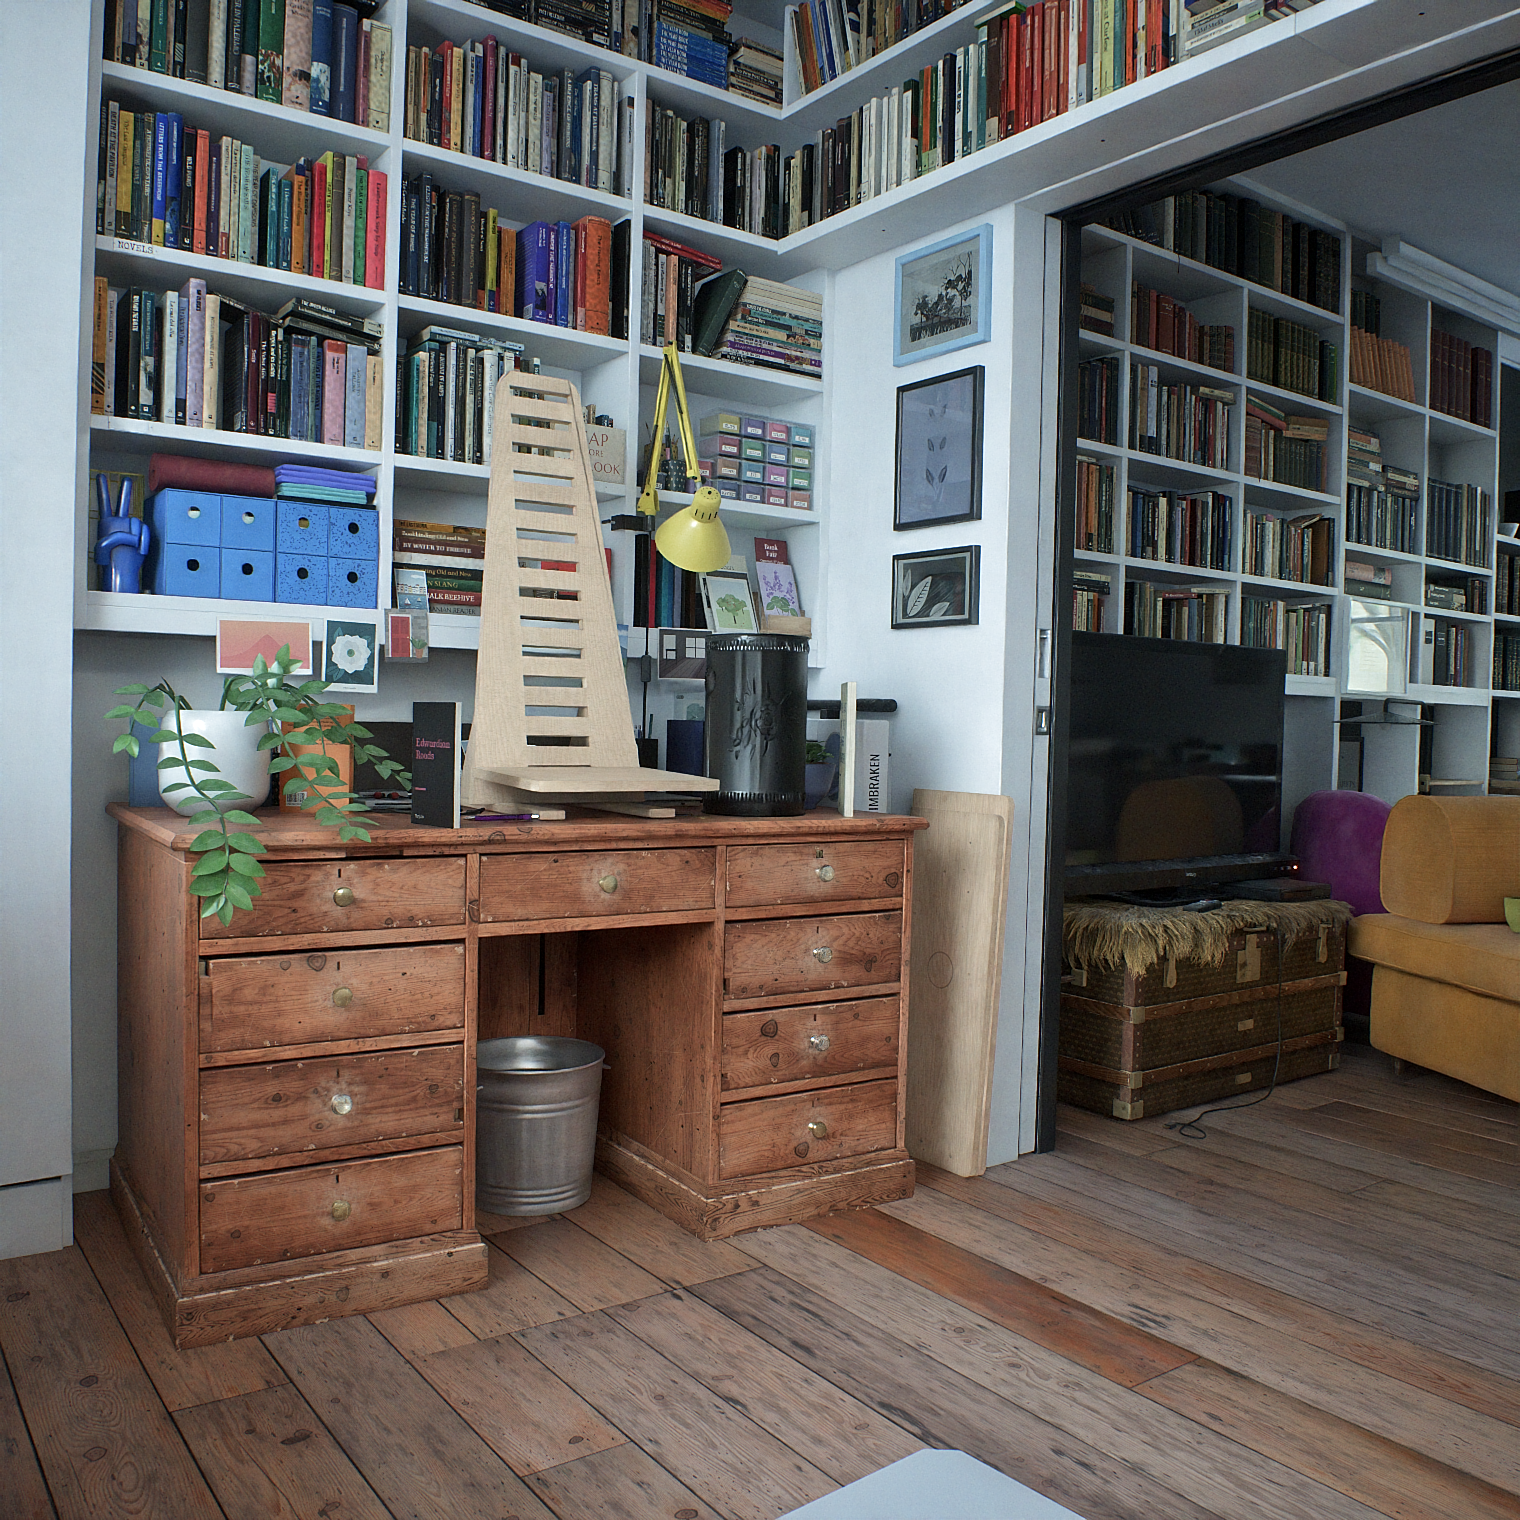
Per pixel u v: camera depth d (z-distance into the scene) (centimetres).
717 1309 213.6
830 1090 256.7
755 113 312.8
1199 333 418.2
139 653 259.2
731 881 242.8
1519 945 319.6
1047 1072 295.8
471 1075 217.4
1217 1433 176.7
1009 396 280.9
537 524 261.1
